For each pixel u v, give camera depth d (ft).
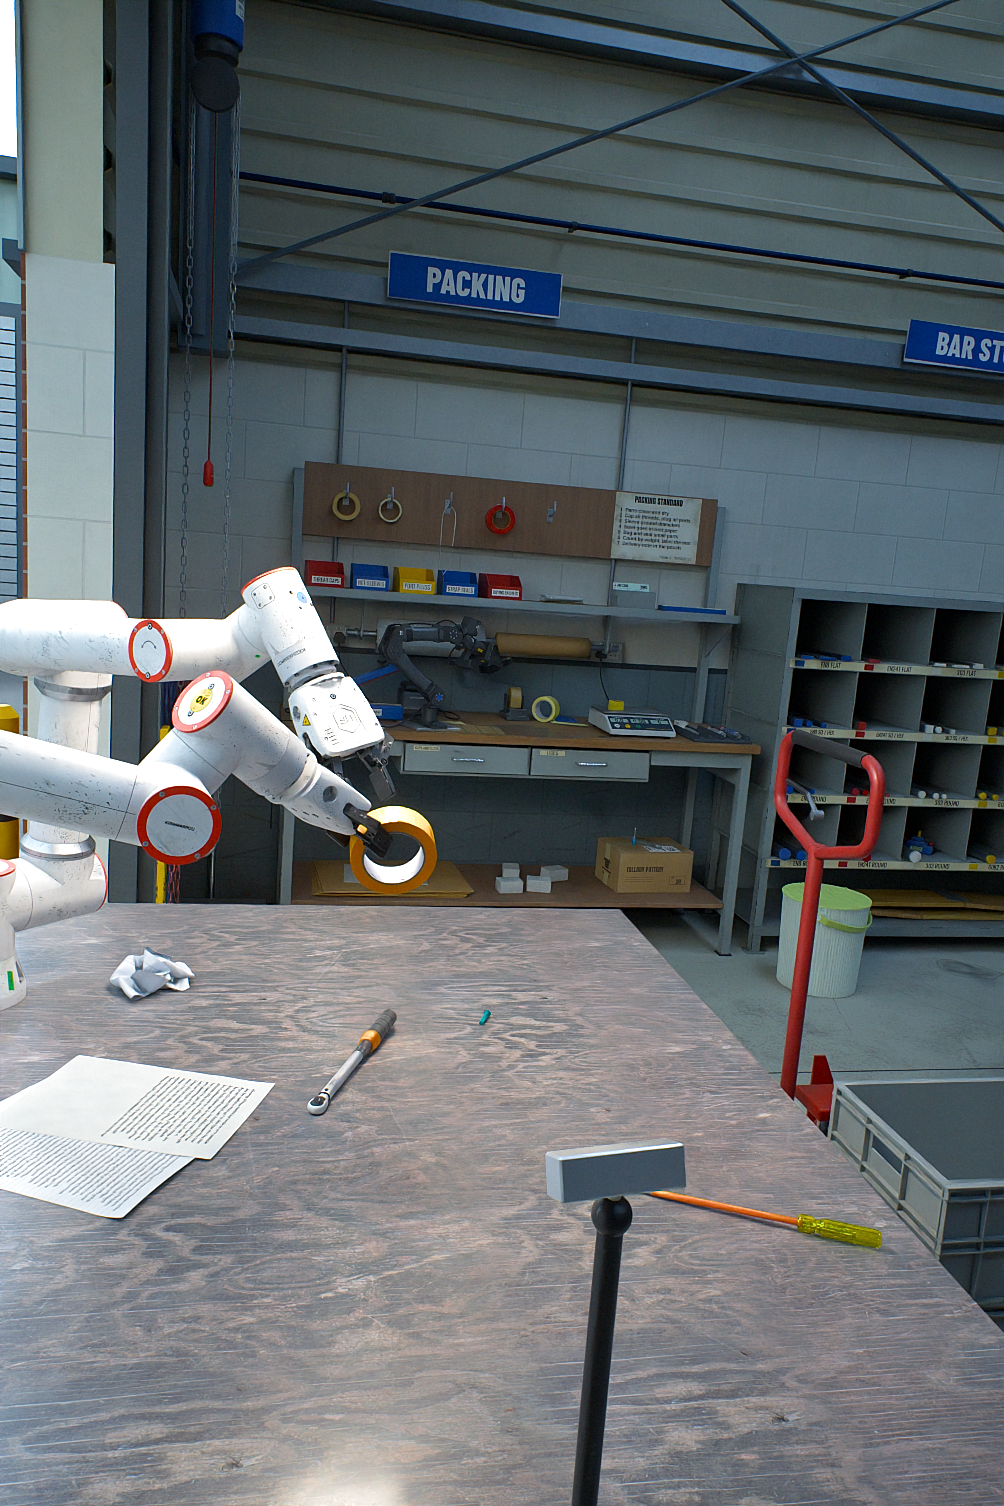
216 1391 3.290
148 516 10.460
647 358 15.673
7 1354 3.381
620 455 15.752
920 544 16.968
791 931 14.198
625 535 15.820
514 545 15.515
